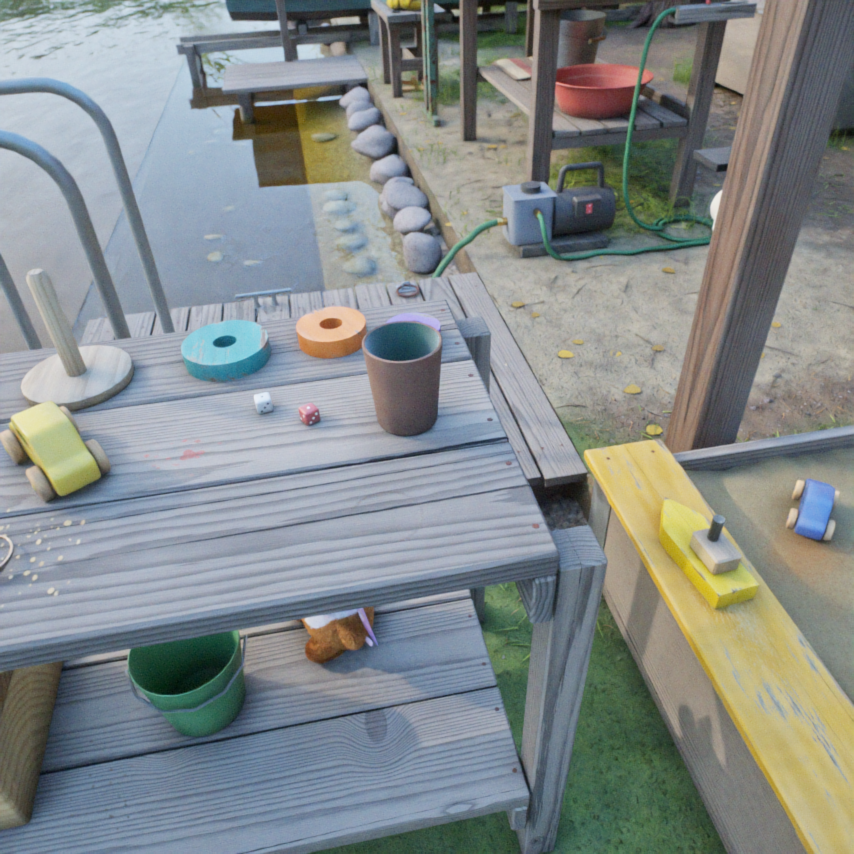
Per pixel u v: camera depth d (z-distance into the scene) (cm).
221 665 97.2
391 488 62.9
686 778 103.7
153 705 82.8
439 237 291.4
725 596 93.8
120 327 147.8
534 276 233.9
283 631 103.2
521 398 179.8
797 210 104.5
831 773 77.6
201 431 70.6
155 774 86.8
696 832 97.8
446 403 72.7
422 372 63.6
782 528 114.5
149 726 91.8
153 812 83.2
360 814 82.1
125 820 82.6
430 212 307.3
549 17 225.2
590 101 253.7
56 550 58.7
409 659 98.0
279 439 69.1
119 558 57.7
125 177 168.4
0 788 77.6
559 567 58.9
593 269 235.8
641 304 215.4
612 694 114.6
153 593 54.7
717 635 92.0
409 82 439.2
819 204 272.0
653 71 454.8
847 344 193.4
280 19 508.6
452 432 68.9
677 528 102.9
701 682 95.7
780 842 81.8
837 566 107.1
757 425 167.2
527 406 177.0
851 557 108.0
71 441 62.2
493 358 195.1
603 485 115.8
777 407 173.0
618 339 200.3
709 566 96.0
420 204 304.3
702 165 311.9
